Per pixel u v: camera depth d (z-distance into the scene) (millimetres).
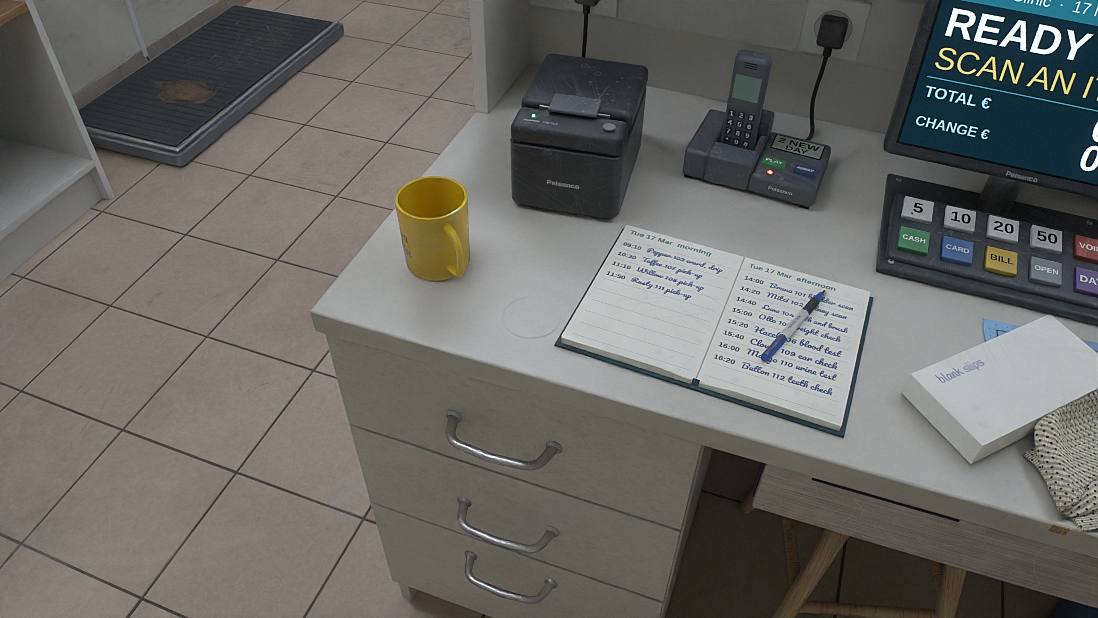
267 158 2468
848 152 1162
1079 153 919
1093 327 914
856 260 992
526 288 947
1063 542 741
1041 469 764
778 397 818
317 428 1741
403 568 1335
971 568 845
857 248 1008
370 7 3235
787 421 813
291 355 1890
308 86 2779
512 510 1079
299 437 1723
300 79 2814
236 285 2058
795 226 1037
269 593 1470
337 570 1506
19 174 2161
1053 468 745
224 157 2468
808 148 1105
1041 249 962
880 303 938
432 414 991
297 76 2829
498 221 1036
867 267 983
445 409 974
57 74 2028
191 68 2746
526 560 1162
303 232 2215
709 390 837
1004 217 995
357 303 926
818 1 1075
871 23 1078
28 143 2267
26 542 1529
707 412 820
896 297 945
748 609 1462
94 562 1504
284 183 2376
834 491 839
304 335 1936
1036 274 937
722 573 1513
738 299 920
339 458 1686
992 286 944
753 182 1068
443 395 956
